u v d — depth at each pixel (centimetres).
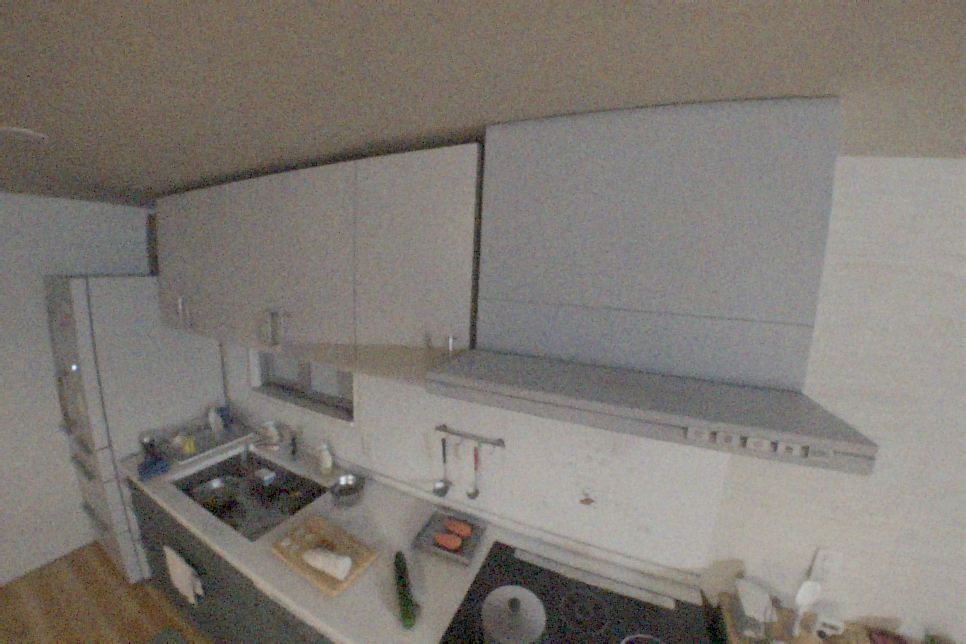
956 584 77.3
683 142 65.8
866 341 82.5
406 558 116.5
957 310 73.0
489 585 106.8
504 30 47.8
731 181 63.3
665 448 107.1
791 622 87.5
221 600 124.9
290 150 103.1
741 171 62.4
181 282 154.2
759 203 61.8
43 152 91.5
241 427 200.4
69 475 176.5
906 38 38.0
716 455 101.1
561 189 76.9
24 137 77.8
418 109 75.1
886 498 83.3
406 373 102.5
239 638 124.2
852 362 84.4
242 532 141.5
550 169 77.3
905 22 35.5
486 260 86.5
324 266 111.4
